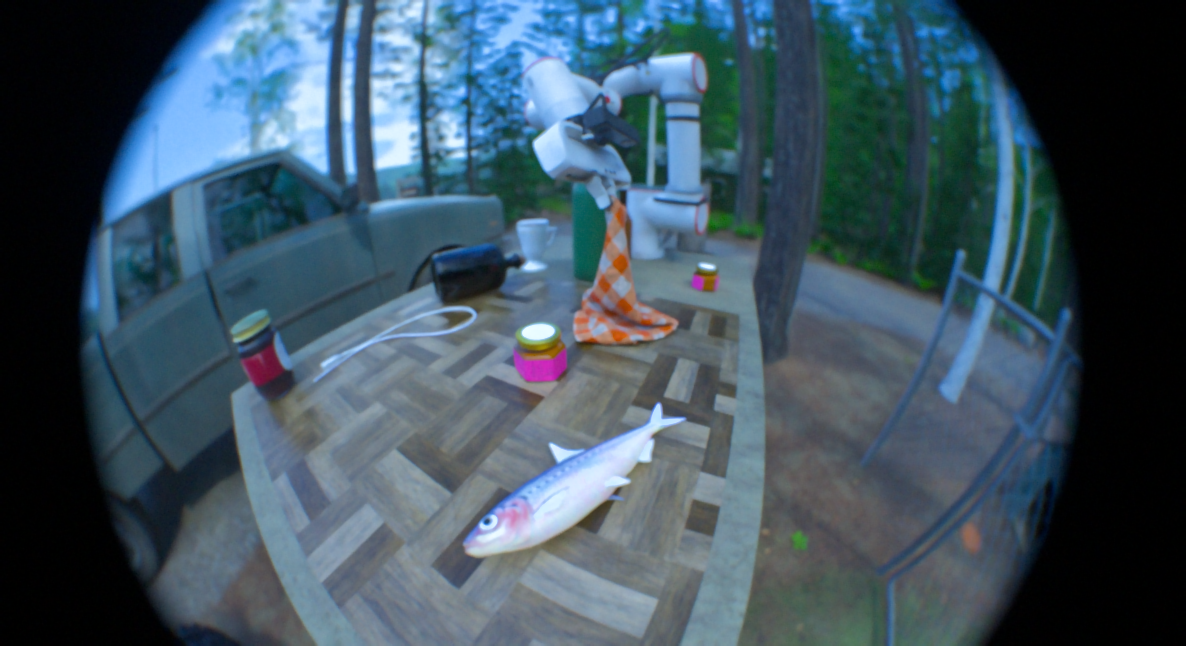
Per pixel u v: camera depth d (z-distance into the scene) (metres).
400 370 0.386
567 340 0.460
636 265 0.842
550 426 0.304
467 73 8.276
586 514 0.201
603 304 0.486
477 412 0.320
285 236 1.062
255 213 4.723
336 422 0.284
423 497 0.219
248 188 1.172
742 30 5.006
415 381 0.365
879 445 1.104
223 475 0.920
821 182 8.992
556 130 0.314
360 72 2.802
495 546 0.162
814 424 1.585
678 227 0.818
